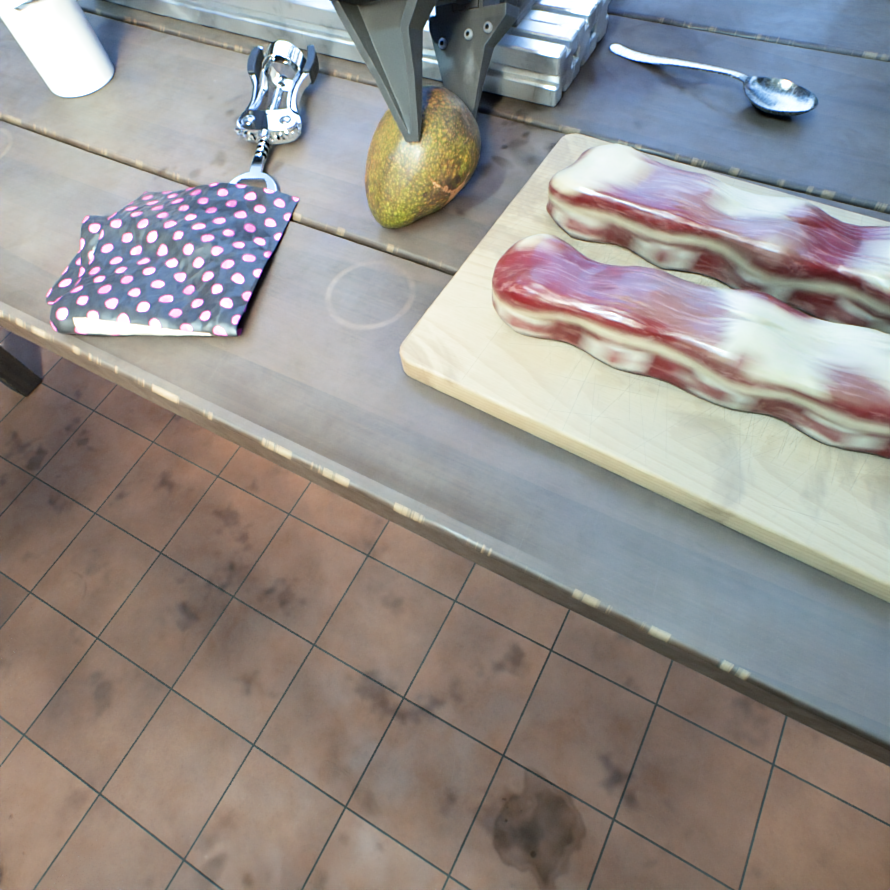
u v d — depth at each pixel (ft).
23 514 3.985
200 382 1.222
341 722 3.220
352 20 1.047
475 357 1.118
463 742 3.124
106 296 1.261
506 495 1.049
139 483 4.019
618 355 1.036
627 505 1.021
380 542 3.679
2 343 4.725
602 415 1.039
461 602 3.467
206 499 3.919
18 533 3.921
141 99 1.719
